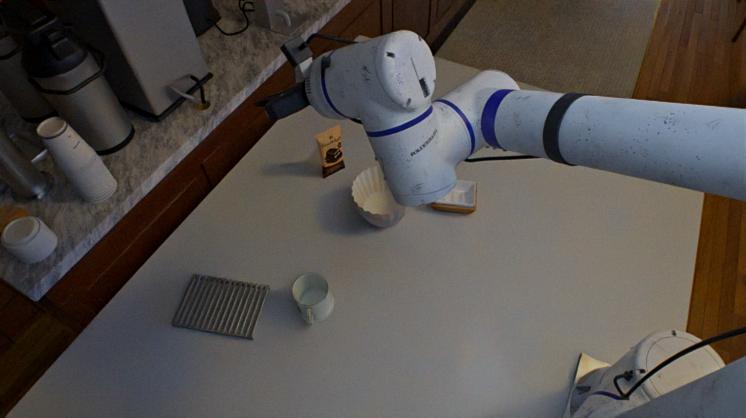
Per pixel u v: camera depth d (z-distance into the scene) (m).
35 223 1.050
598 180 1.373
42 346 1.896
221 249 1.245
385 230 1.276
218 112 1.378
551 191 1.350
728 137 0.416
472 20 3.293
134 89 1.279
